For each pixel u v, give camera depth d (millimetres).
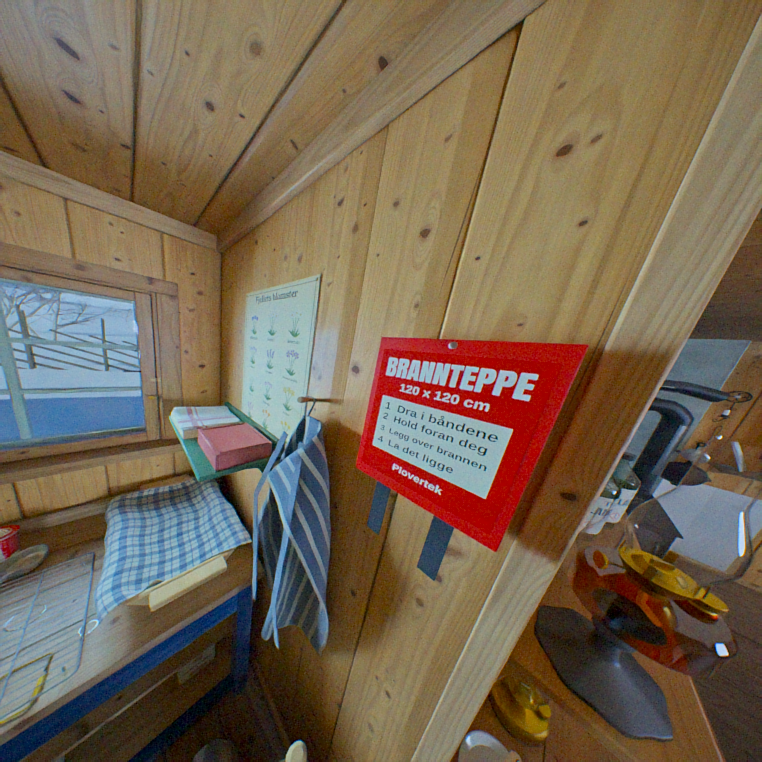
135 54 307
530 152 208
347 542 441
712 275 144
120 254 684
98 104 377
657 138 160
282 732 740
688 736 232
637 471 1582
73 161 519
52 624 509
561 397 171
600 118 177
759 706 961
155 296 762
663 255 156
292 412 555
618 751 221
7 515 689
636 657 294
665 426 1483
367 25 252
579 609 347
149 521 736
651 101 160
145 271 731
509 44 217
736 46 139
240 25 263
